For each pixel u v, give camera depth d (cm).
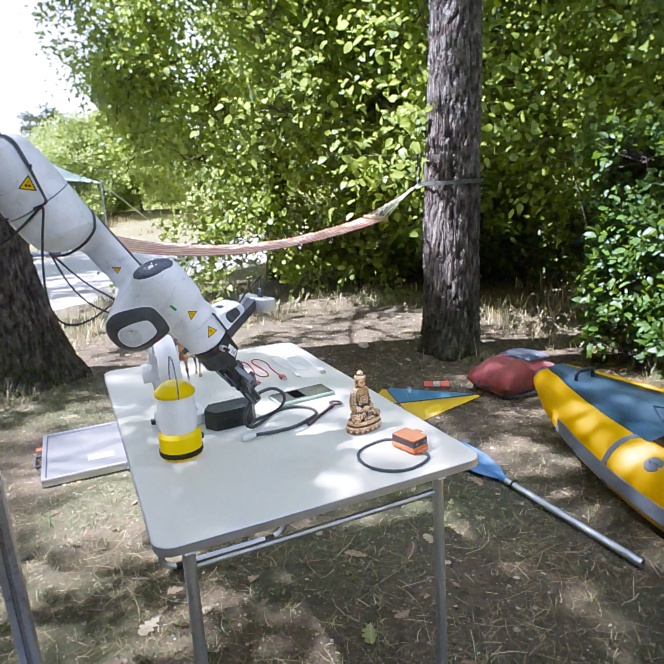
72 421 319.9
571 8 535.5
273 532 205.8
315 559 189.1
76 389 370.4
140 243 395.2
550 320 459.5
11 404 352.5
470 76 364.9
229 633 158.9
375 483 98.1
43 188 84.6
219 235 637.5
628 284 337.1
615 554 183.9
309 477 101.3
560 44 435.0
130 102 651.8
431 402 321.0
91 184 2242.3
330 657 149.0
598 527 199.0
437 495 111.1
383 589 174.0
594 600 164.1
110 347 470.7
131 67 615.7
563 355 397.2
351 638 155.2
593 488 224.5
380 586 175.4
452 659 146.3
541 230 599.0
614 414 223.3
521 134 444.5
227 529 86.6
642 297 329.2
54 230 87.1
